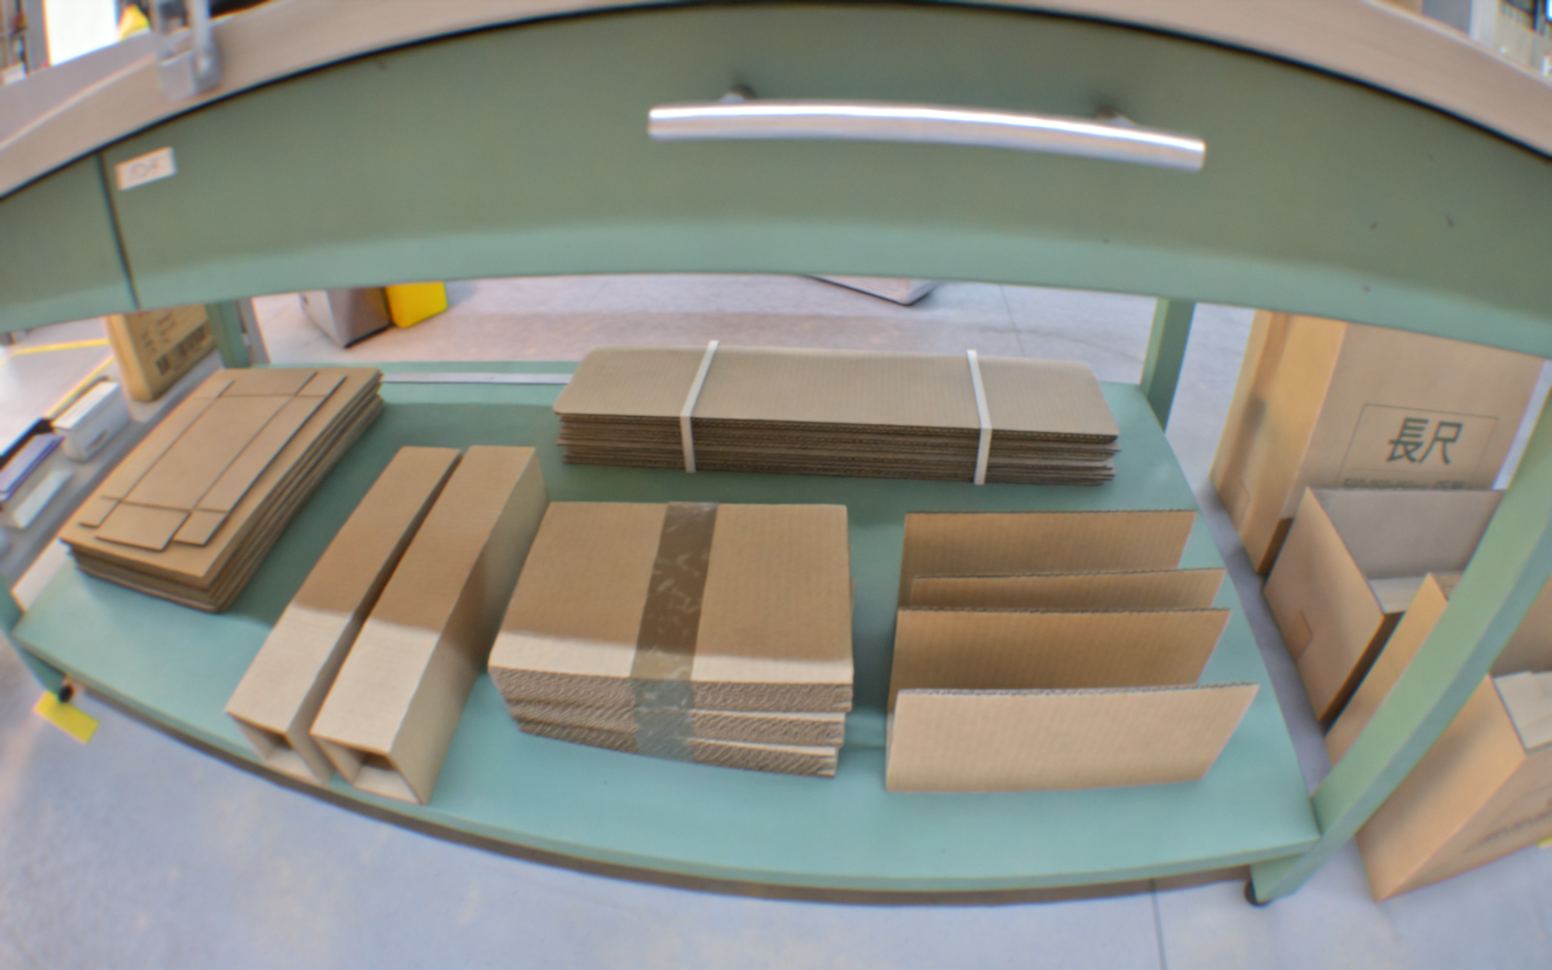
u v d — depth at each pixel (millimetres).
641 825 591
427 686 612
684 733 620
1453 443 903
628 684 586
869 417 955
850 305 1859
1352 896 607
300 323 1918
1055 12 861
